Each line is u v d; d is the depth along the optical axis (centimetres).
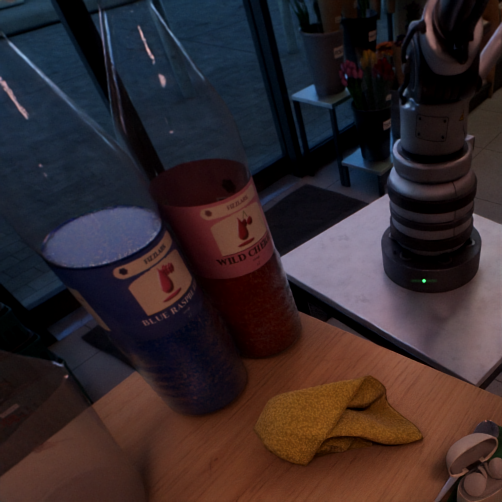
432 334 64.2
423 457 36.2
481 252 76.5
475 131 288.3
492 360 60.9
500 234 79.9
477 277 72.3
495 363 60.6
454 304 68.2
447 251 66.5
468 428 37.9
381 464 35.8
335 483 34.8
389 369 42.2
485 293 69.7
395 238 67.2
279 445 32.8
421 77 46.3
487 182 246.5
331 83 215.6
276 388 40.9
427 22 42.2
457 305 68.1
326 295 69.9
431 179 57.6
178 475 35.4
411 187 59.0
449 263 67.2
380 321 66.0
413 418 38.6
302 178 251.9
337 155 232.5
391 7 244.7
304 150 241.6
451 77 46.9
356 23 215.3
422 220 61.8
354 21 214.4
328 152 262.6
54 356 135.6
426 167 56.4
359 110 212.4
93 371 162.6
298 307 82.0
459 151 58.5
